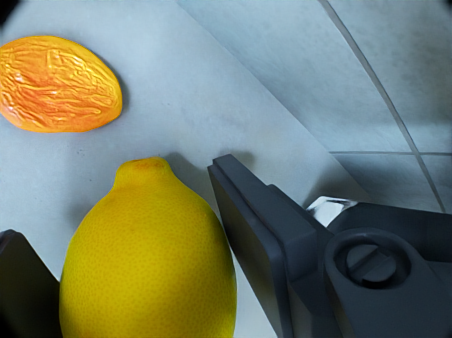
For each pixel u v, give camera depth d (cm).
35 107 6.4
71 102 6.9
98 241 5.0
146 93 8.8
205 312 5.0
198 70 9.8
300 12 7.1
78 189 7.9
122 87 8.4
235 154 11.1
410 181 12.8
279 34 8.3
